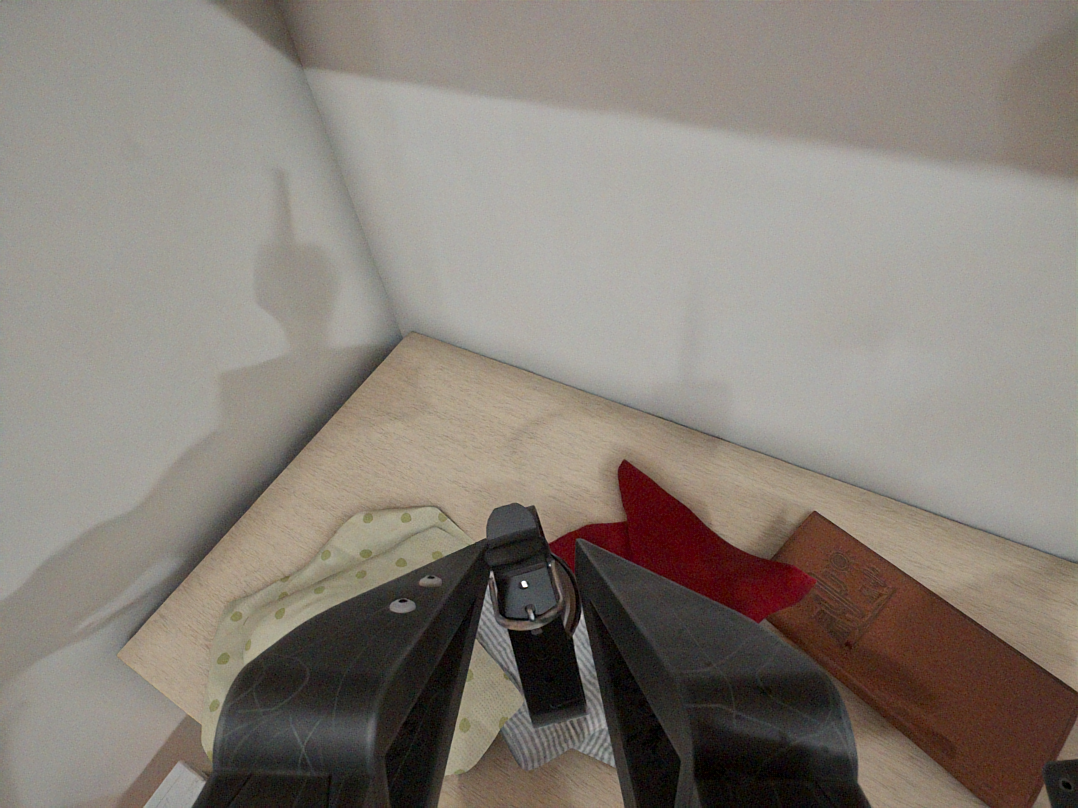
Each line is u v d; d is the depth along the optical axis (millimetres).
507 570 120
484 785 353
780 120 287
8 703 386
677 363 457
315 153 455
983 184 265
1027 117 239
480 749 355
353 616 86
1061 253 270
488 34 329
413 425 539
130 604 446
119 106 324
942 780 334
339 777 64
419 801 89
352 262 535
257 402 490
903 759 342
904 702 345
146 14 321
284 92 413
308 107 435
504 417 535
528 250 445
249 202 418
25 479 347
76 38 297
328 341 543
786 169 303
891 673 355
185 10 337
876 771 339
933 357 342
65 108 303
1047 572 402
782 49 264
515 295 494
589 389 544
